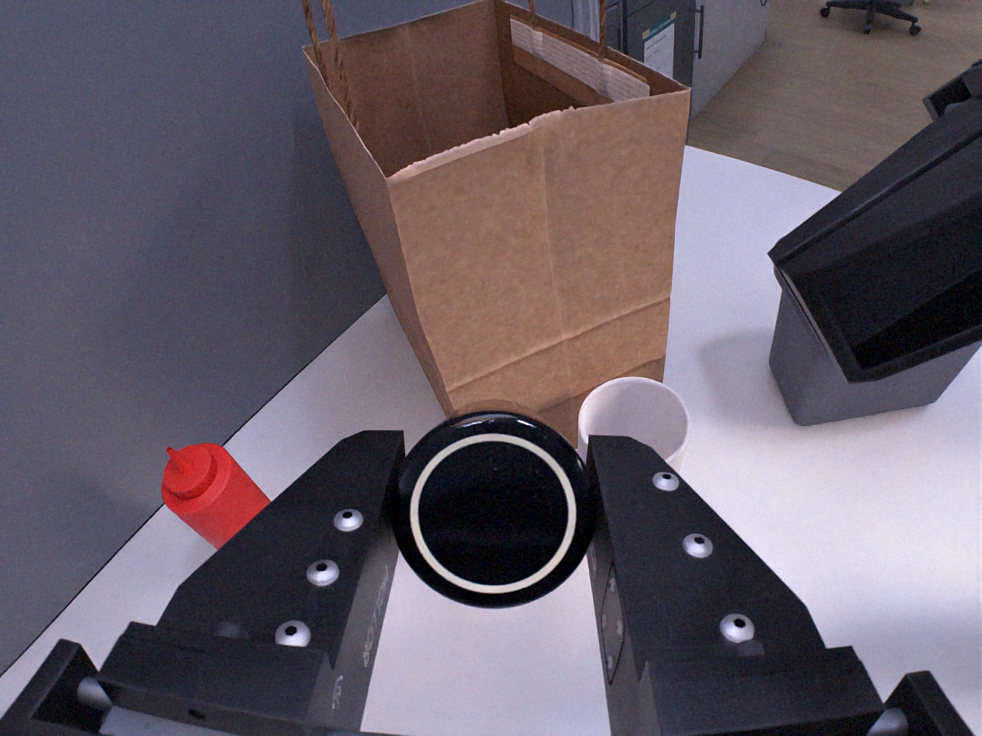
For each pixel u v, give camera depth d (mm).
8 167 303
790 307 449
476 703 377
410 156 536
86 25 304
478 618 420
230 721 67
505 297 351
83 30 304
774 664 72
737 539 106
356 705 92
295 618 89
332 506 116
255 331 548
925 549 386
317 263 579
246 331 538
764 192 720
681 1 1367
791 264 102
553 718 363
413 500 124
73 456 425
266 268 529
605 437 141
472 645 406
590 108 287
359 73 459
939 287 93
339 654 84
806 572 399
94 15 305
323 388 598
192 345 493
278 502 117
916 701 69
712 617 89
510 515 123
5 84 280
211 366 519
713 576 98
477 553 124
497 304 352
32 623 429
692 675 72
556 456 122
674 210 352
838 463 453
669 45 1407
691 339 570
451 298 332
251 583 96
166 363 476
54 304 369
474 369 381
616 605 99
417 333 416
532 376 411
